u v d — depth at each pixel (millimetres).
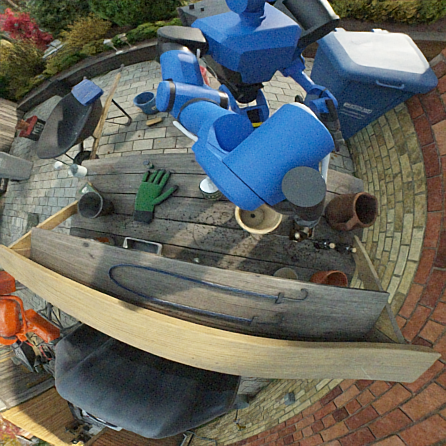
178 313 344
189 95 210
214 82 1167
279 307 240
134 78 1650
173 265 350
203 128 167
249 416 595
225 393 534
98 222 764
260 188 116
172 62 200
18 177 2551
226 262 514
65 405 2835
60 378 695
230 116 142
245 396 928
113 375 747
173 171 594
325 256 339
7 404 1392
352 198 192
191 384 647
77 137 1159
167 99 220
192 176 561
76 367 766
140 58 1482
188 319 325
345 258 289
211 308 309
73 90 1163
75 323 2073
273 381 854
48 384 2596
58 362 841
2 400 1452
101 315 294
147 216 629
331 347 93
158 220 628
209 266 316
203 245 552
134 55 1410
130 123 1698
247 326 269
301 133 70
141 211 639
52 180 2362
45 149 1468
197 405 501
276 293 247
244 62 180
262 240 457
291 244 407
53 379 2839
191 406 477
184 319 329
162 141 1532
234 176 123
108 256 430
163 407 485
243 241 487
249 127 151
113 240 707
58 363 832
